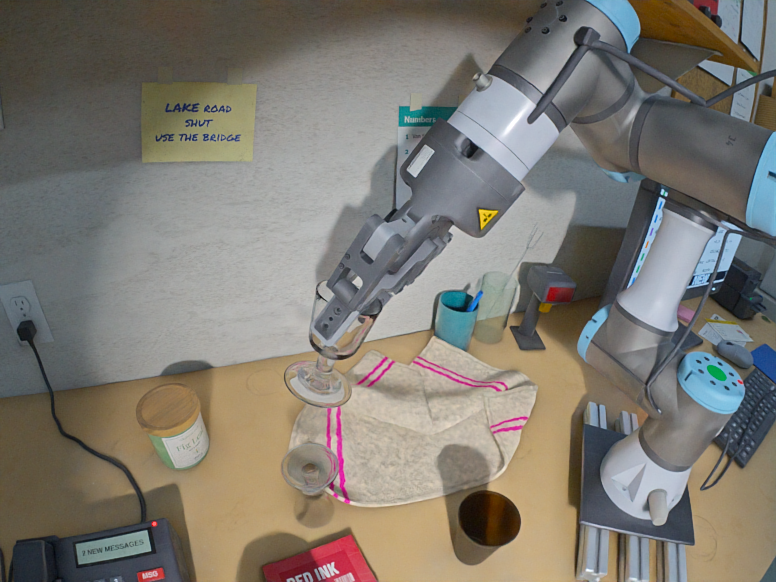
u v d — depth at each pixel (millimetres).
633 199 861
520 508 470
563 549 415
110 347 566
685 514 403
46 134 379
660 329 402
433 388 655
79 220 454
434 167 228
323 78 490
